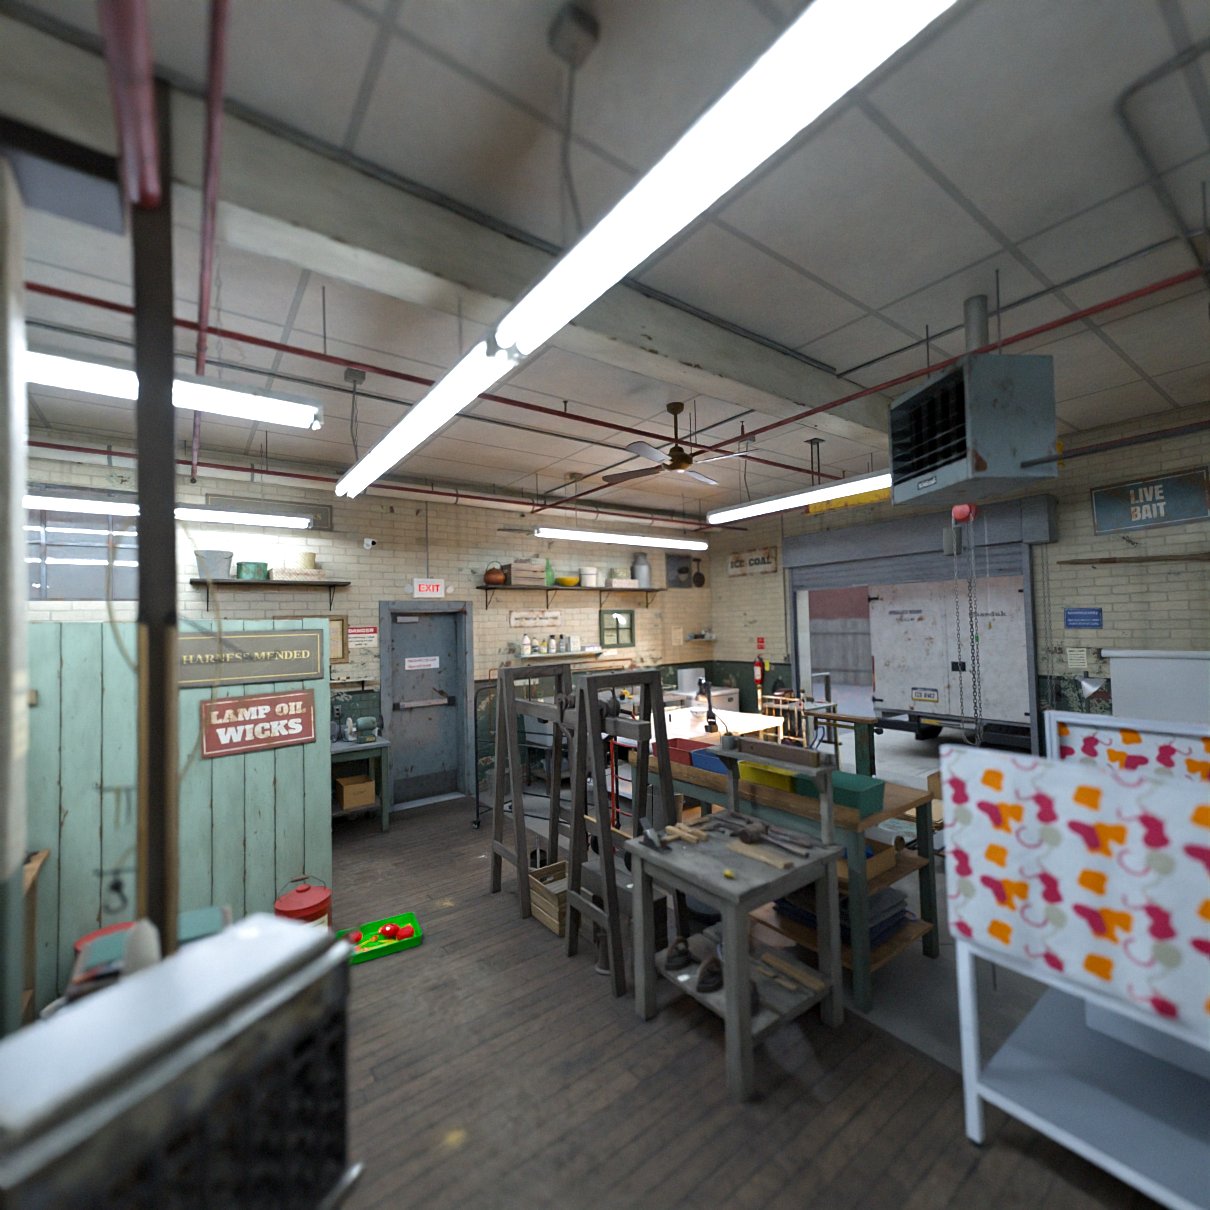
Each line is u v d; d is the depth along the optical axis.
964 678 6.888
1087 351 3.521
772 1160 1.931
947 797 2.004
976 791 1.930
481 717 6.294
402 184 2.019
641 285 2.661
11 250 1.489
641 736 2.890
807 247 2.449
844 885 2.754
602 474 6.022
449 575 6.135
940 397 2.846
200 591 4.833
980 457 2.552
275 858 3.361
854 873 2.654
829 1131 2.033
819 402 3.593
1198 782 1.538
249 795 3.294
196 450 3.864
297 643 3.453
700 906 3.376
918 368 3.674
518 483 6.305
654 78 1.679
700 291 2.746
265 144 1.803
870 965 2.652
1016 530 5.255
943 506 5.944
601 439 4.884
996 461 2.561
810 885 2.972
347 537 5.537
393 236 2.029
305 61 1.608
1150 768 2.441
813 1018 2.597
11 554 1.451
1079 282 2.784
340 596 5.480
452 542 6.171
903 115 1.829
